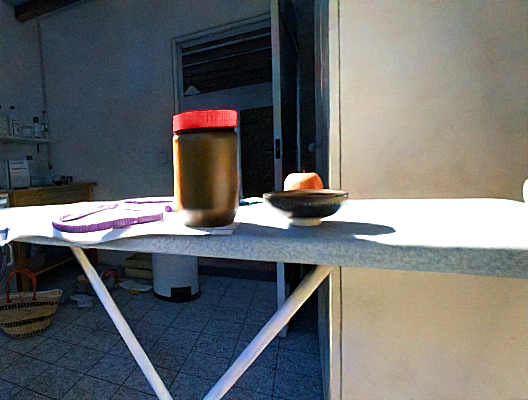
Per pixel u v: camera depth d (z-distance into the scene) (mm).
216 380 1450
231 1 2539
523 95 628
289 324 1903
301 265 2491
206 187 413
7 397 1423
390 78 724
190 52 4802
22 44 3275
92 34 3180
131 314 2174
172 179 2921
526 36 619
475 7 649
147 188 3051
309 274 521
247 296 2344
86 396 1399
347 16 751
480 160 666
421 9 688
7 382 1528
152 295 2478
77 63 3298
